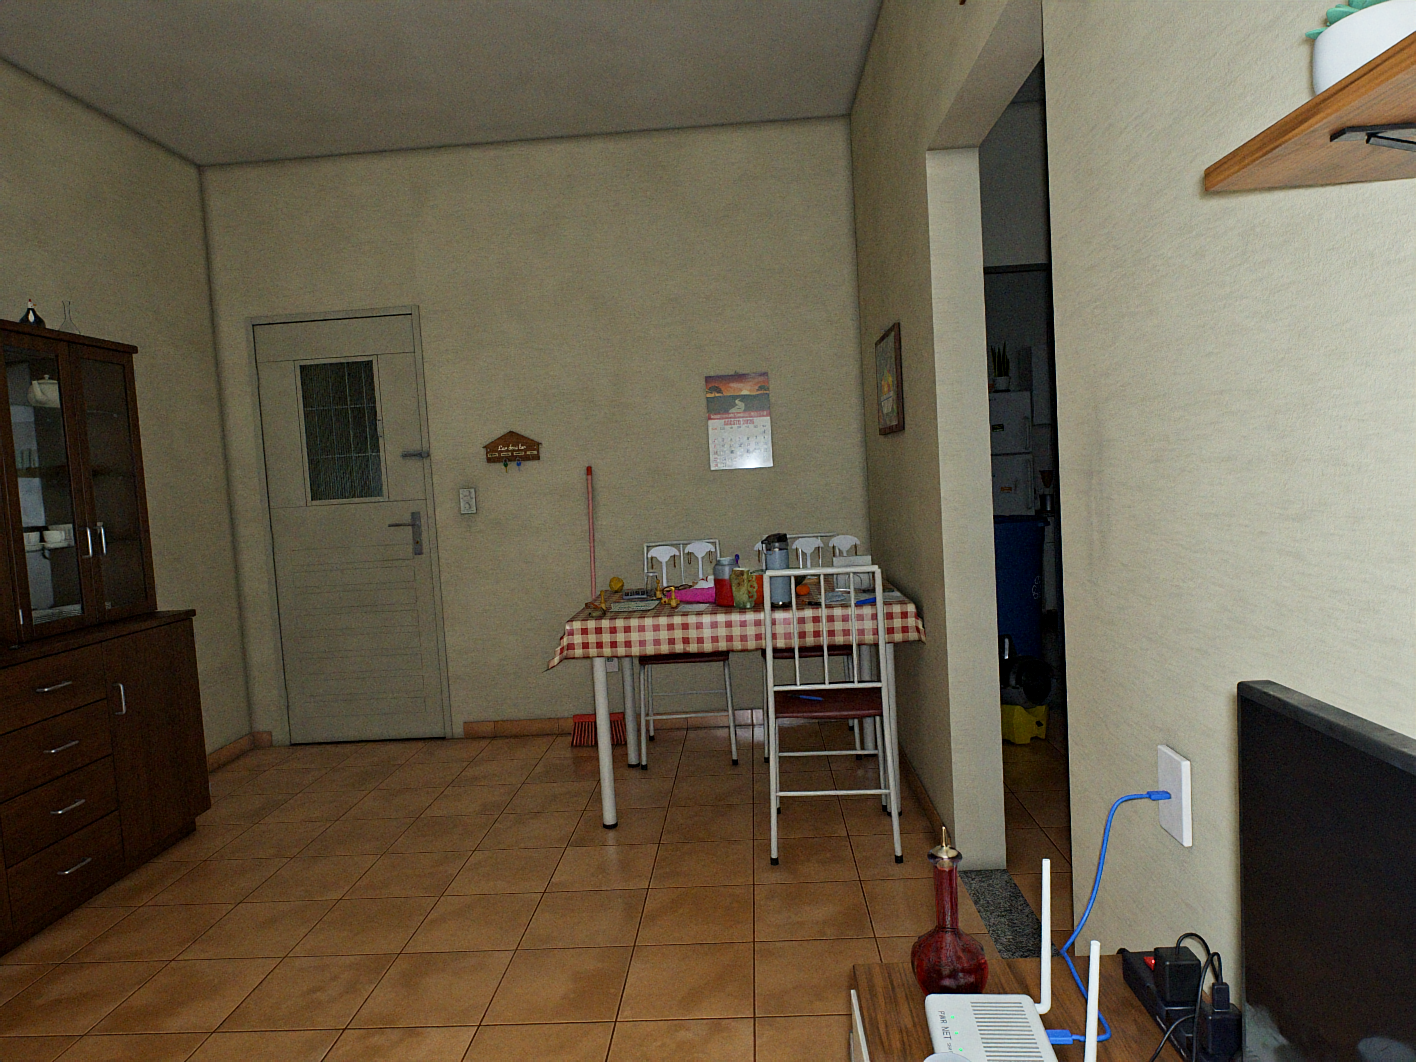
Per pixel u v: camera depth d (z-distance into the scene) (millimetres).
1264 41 895
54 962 2406
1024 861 2676
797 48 3389
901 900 2484
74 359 2943
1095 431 1396
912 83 2637
